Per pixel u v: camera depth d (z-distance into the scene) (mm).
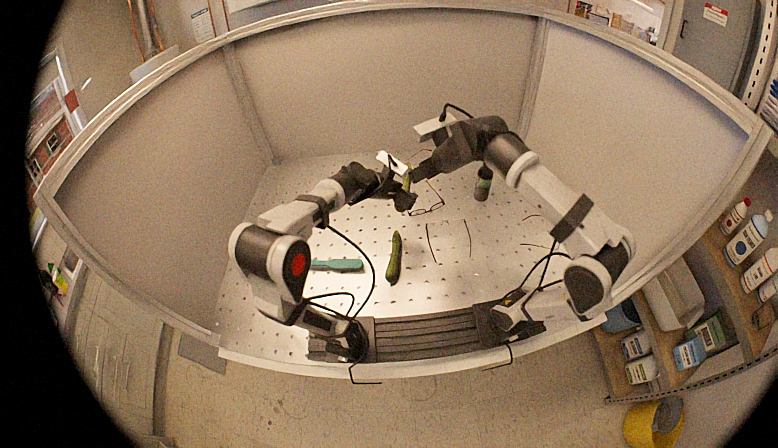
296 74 833
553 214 263
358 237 785
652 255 437
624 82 504
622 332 913
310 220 293
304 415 710
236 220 758
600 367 857
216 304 530
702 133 288
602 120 623
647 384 664
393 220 842
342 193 385
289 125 976
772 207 240
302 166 1059
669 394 342
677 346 462
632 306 947
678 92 336
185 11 1030
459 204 898
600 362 841
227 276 616
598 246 211
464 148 348
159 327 681
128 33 691
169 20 1003
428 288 656
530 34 846
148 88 309
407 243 772
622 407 618
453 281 672
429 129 437
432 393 880
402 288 655
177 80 442
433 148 1156
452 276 684
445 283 668
